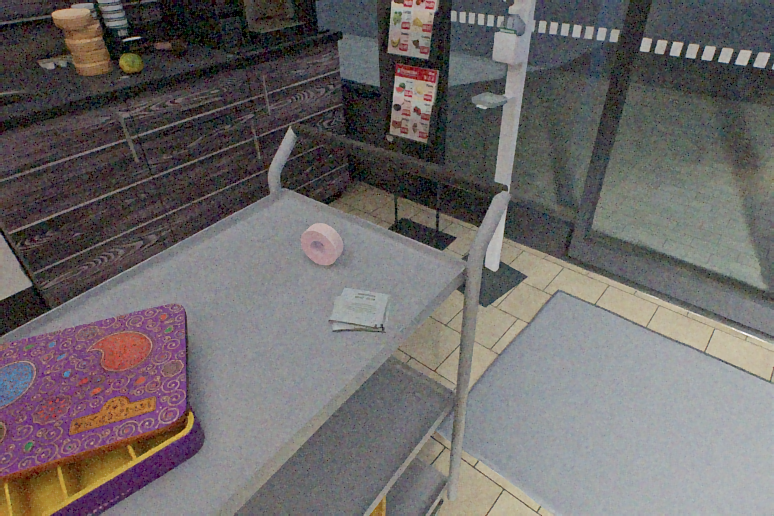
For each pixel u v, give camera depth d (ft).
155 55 6.340
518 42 5.020
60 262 5.478
